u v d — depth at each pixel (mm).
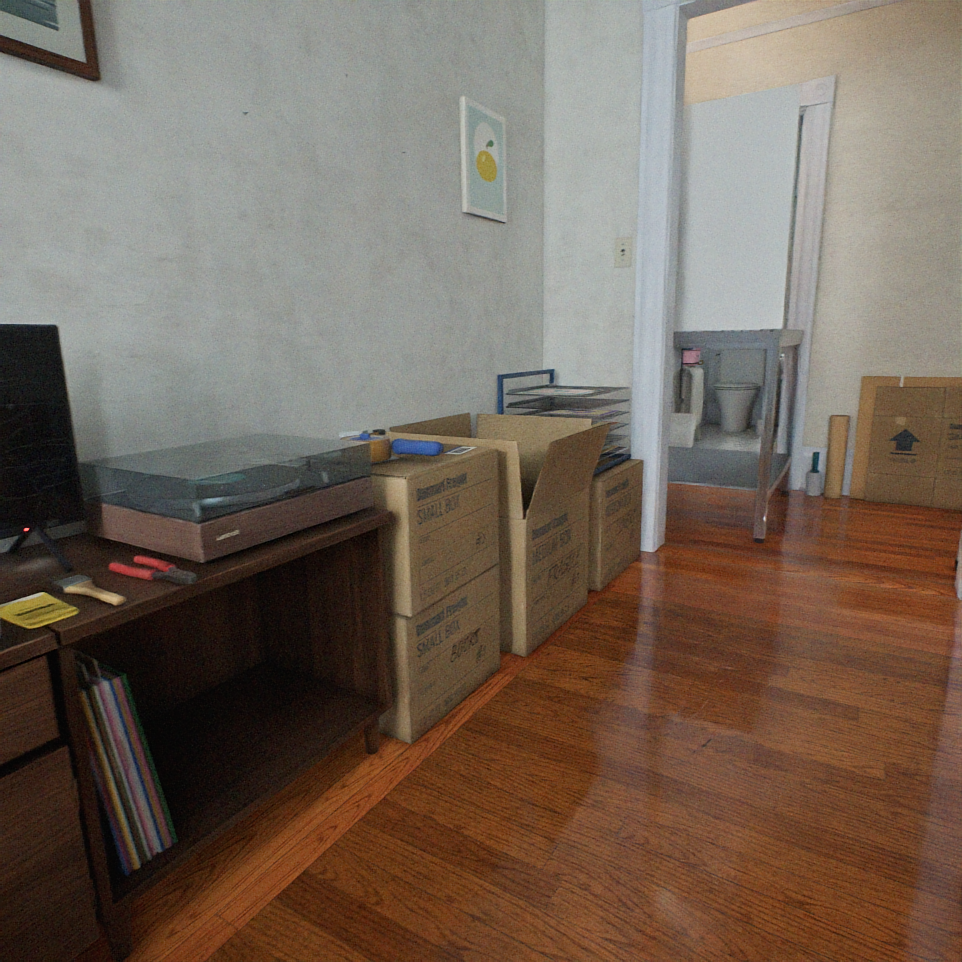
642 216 2506
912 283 3320
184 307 1389
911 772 1338
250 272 1522
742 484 2910
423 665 1473
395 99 1889
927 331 3324
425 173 2040
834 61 3322
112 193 1241
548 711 1584
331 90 1680
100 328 1246
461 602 1587
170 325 1366
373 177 1842
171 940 994
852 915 1012
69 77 1159
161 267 1337
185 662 1430
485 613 1695
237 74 1444
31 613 845
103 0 1194
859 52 3261
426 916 1026
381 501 1382
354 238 1801
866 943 966
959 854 1126
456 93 2137
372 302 1888
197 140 1378
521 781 1335
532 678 1739
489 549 1685
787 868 1104
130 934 968
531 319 2732
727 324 2716
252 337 1545
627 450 2735
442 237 2147
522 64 2475
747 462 3408
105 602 883
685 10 2360
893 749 1413
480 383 2435
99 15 1191
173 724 1354
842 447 3505
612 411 2568
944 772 1336
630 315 2623
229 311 1484
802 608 2147
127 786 954
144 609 889
